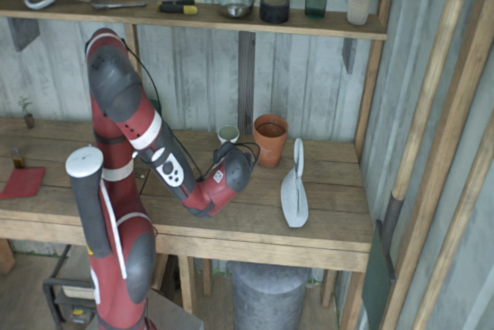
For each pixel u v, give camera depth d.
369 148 1.625
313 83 1.645
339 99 1.684
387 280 1.064
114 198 1.072
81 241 1.399
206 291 2.147
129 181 1.094
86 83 1.737
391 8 1.412
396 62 1.333
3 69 1.718
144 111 0.844
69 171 0.799
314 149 1.663
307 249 1.331
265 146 1.492
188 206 1.028
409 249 1.048
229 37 1.570
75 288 1.682
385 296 1.067
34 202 1.385
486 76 0.784
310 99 1.689
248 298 1.594
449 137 0.871
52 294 1.737
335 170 1.567
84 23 1.585
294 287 1.534
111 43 0.852
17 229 1.394
